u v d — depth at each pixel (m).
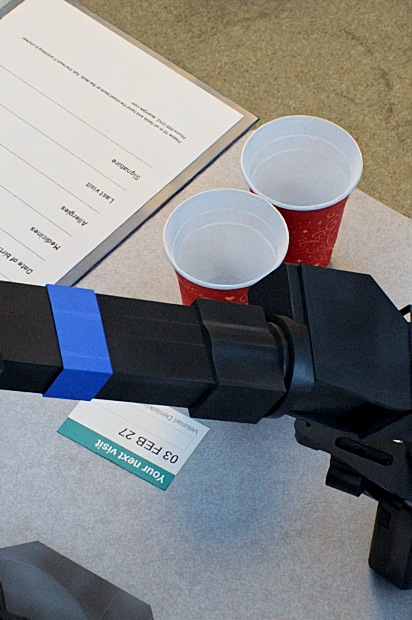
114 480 1.069
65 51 1.275
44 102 1.246
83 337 0.662
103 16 2.319
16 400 1.103
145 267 1.164
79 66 1.266
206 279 1.122
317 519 1.052
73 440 1.085
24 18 1.295
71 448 1.082
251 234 1.084
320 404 0.733
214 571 1.032
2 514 1.055
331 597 1.022
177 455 1.078
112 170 1.209
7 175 1.207
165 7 2.328
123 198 1.194
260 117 2.213
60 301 0.667
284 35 2.297
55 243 1.172
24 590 0.936
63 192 1.197
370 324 0.733
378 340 0.732
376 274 1.159
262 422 1.092
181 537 1.046
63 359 0.650
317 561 1.036
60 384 0.656
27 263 1.162
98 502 1.060
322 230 1.095
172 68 1.266
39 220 1.183
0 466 1.075
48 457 1.078
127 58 1.271
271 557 1.037
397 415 0.732
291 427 1.090
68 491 1.064
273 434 1.087
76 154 1.217
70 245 1.171
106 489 1.065
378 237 1.178
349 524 1.050
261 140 1.099
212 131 1.229
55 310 0.663
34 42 1.281
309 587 1.026
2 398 1.104
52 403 1.102
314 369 0.707
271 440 1.085
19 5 1.303
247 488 1.065
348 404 0.737
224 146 1.222
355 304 0.733
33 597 0.934
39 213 1.187
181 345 0.687
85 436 1.086
